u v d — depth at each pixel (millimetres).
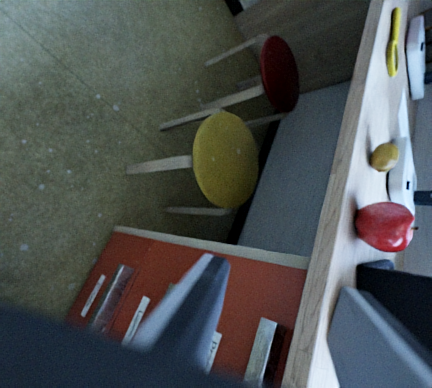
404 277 374
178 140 1079
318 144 1289
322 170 1189
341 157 412
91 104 818
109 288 596
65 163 763
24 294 691
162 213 1021
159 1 1007
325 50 1305
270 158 1446
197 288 57
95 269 751
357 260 422
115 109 877
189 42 1122
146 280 585
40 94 718
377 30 526
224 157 766
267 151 1485
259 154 1514
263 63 927
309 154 1289
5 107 663
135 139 933
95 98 827
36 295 711
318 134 1325
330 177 404
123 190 900
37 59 713
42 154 721
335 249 343
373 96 503
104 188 850
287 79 1054
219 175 750
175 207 1013
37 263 712
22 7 692
